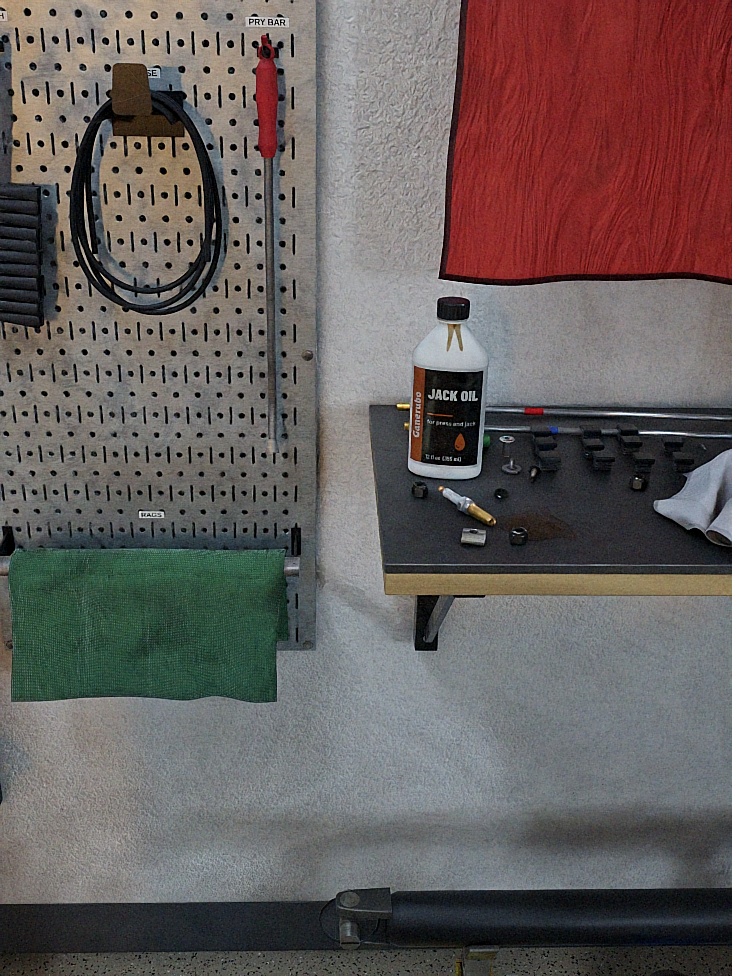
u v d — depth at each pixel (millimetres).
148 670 1270
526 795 1499
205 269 1154
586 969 1586
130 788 1470
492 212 1057
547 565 886
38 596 1215
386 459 1089
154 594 1223
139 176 1111
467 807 1504
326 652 1388
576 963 1595
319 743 1449
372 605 1361
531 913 1243
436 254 1175
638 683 1425
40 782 1461
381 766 1469
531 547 913
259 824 1505
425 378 1006
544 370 1236
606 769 1484
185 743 1441
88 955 1589
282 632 1297
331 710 1427
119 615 1232
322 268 1177
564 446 1134
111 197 1119
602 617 1380
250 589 1220
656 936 1247
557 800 1505
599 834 1534
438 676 1410
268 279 1131
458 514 971
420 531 937
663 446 1120
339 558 1330
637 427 1192
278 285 1164
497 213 1057
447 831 1522
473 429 1021
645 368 1239
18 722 1418
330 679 1406
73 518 1274
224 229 1137
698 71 1014
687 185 1059
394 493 1011
